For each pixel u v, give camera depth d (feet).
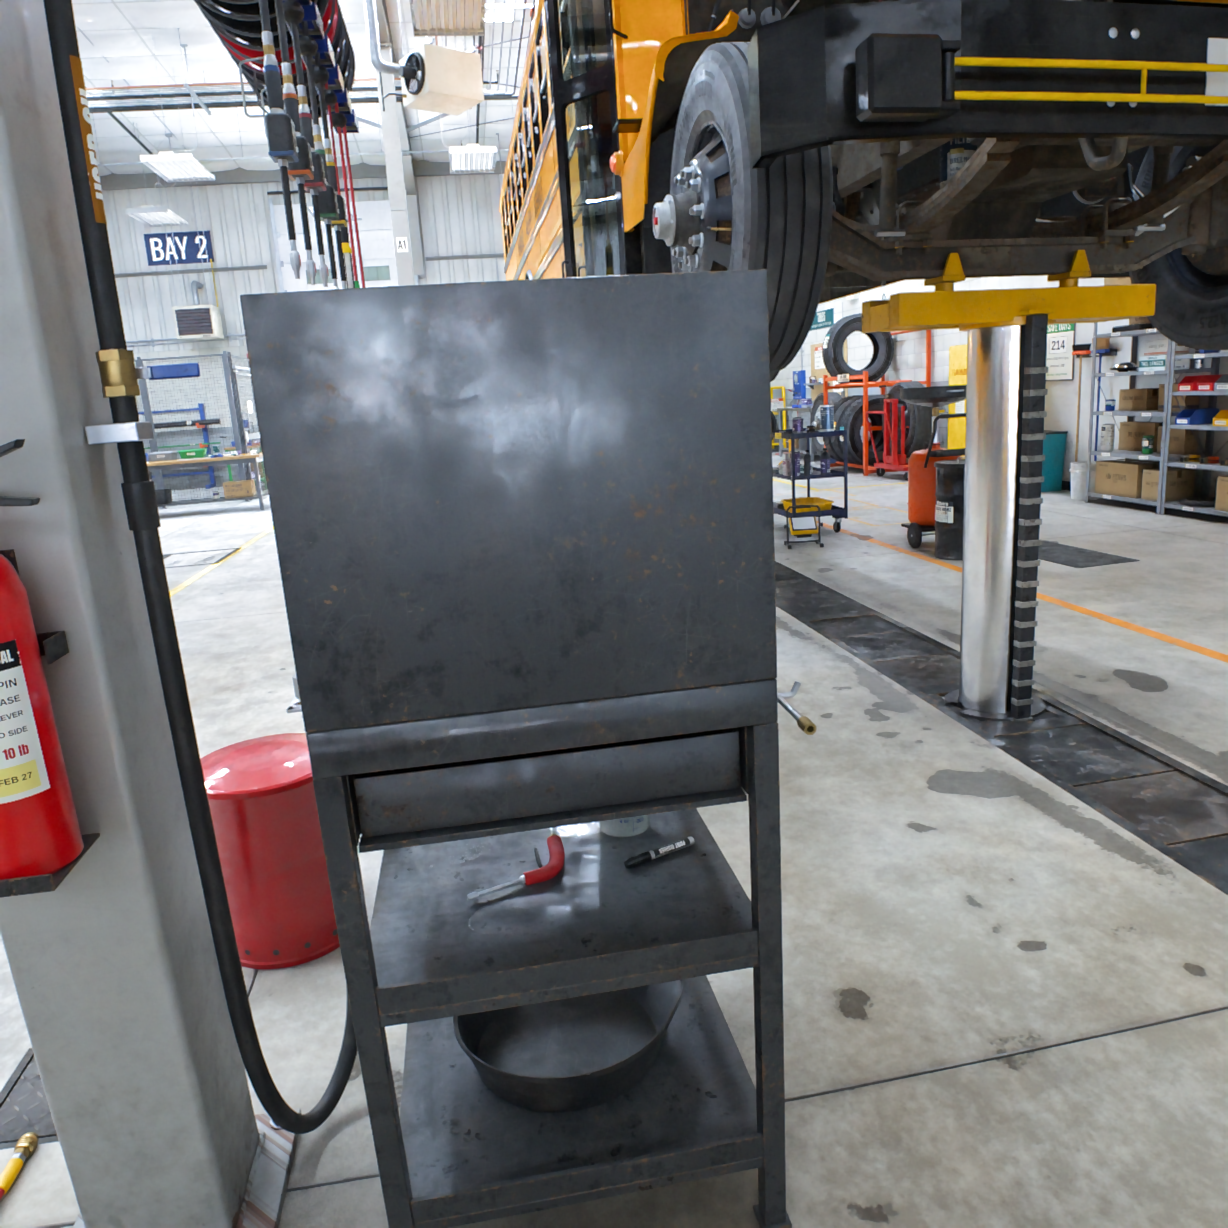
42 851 3.523
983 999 6.120
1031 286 32.477
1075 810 8.674
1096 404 29.767
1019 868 7.726
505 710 3.669
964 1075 5.453
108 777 3.901
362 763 3.610
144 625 4.297
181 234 58.296
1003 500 10.650
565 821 3.946
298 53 9.381
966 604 11.302
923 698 12.025
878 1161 4.882
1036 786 9.239
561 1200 4.280
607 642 3.671
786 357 9.588
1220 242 10.573
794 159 8.123
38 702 3.498
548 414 3.427
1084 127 6.728
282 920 6.908
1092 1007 5.951
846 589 18.649
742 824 8.877
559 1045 5.298
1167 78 6.750
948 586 18.327
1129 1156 4.770
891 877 7.738
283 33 8.503
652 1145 4.545
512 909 4.661
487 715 3.654
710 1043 5.251
